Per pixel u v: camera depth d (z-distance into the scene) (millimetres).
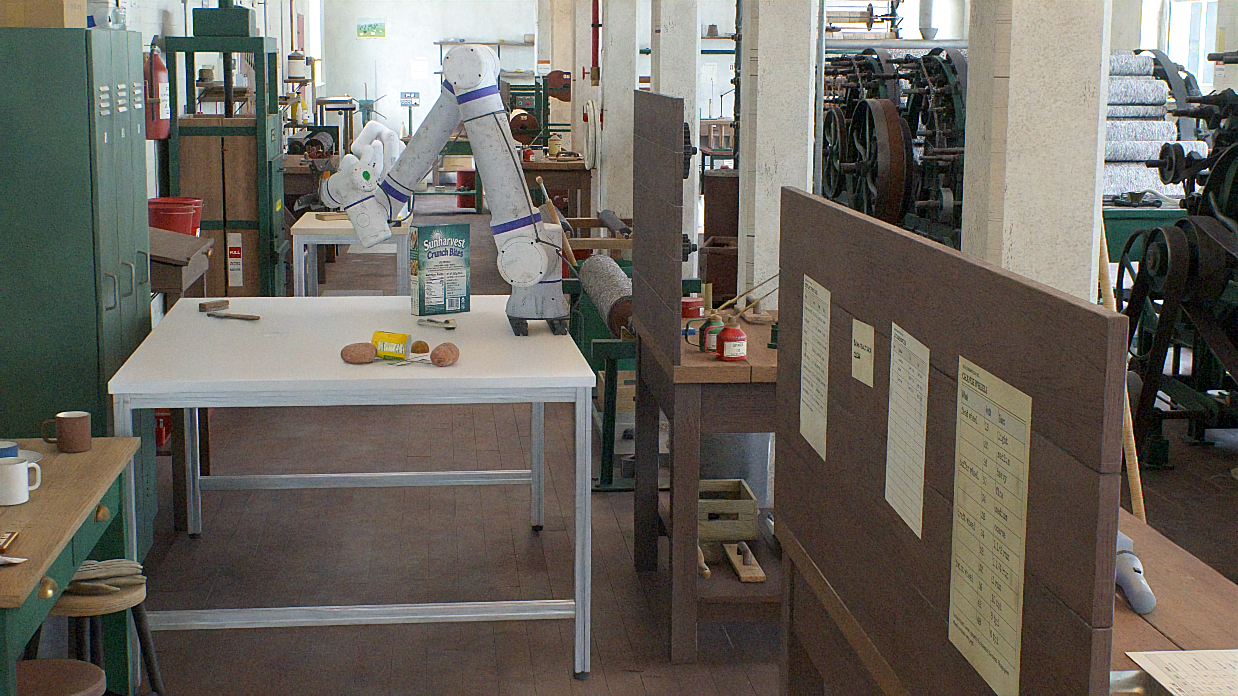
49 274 5439
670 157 5120
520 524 6827
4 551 3639
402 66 23856
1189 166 8161
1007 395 2060
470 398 4987
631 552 6457
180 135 9534
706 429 5198
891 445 2592
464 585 6047
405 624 5632
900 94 13137
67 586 4361
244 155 9586
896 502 2566
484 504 7123
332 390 4929
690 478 5201
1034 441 1969
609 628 5608
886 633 2632
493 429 8527
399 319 6020
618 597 5926
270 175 9620
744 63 6753
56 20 5387
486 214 19610
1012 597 2048
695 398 5165
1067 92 3719
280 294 10022
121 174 5817
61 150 5385
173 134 8984
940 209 10789
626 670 5227
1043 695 1946
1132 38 18528
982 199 3810
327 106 10191
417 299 6084
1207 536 6730
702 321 5948
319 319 6007
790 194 3325
